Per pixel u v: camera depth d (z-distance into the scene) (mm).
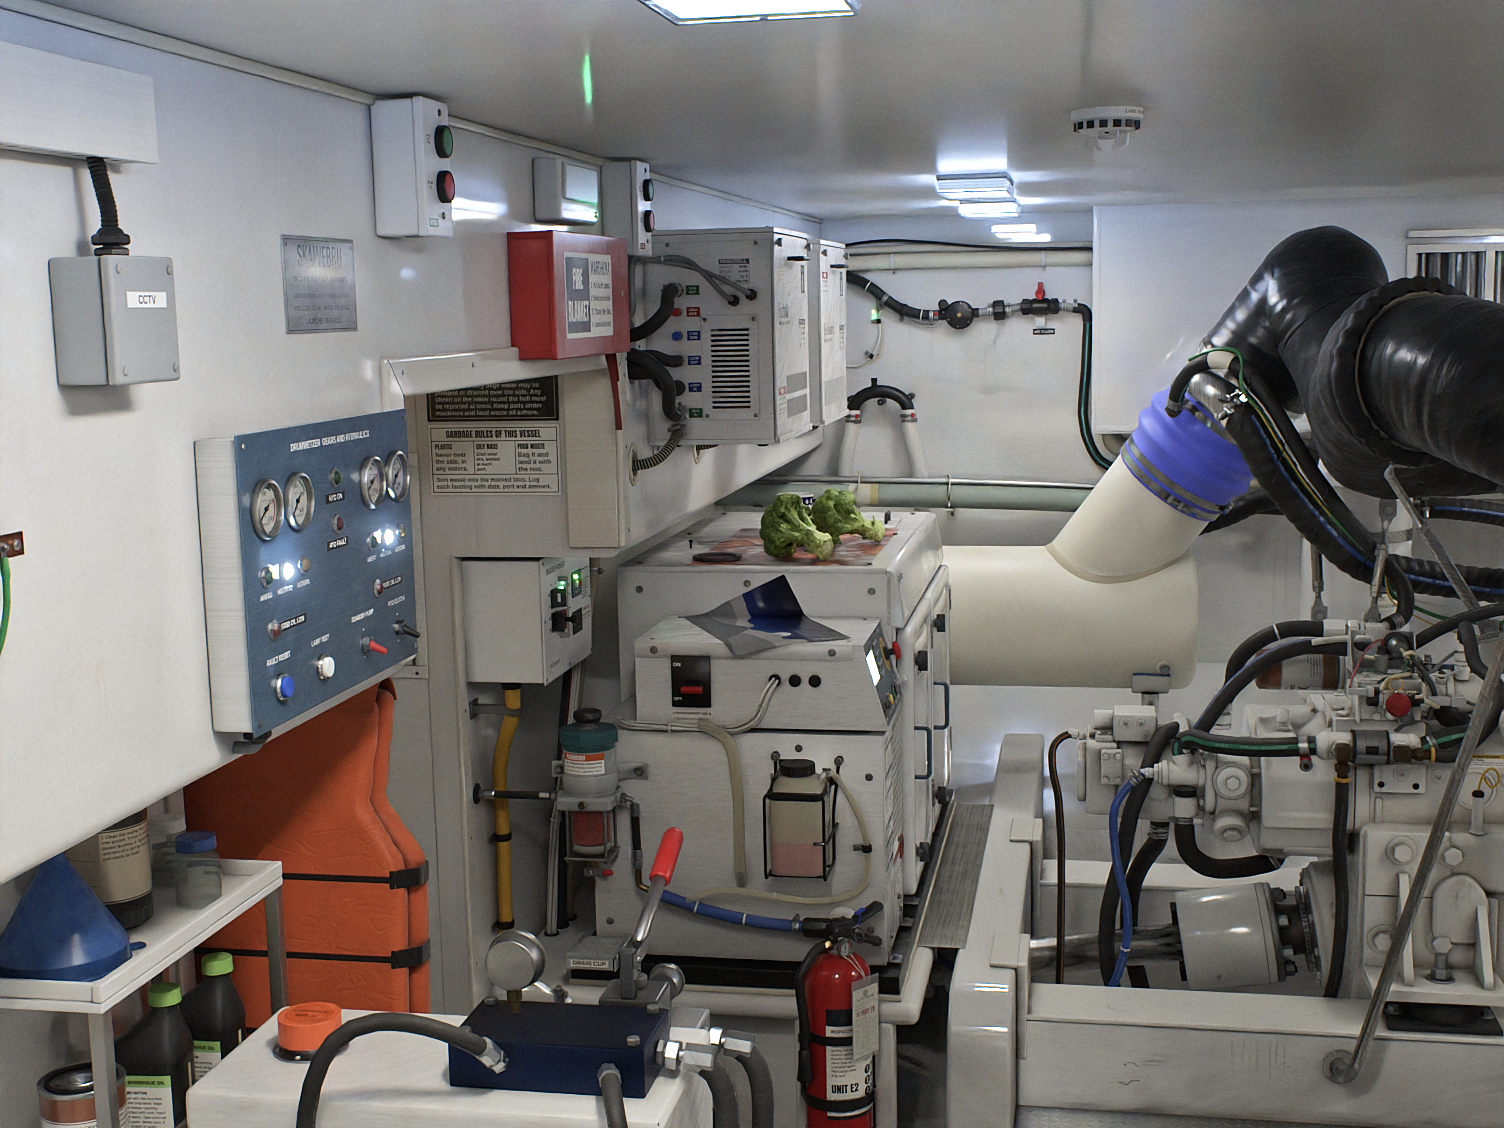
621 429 3253
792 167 3625
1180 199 5169
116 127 1594
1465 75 2317
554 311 2787
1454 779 3451
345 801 2475
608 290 3086
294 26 1712
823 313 4225
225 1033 2285
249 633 1837
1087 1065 3796
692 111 2539
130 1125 2196
